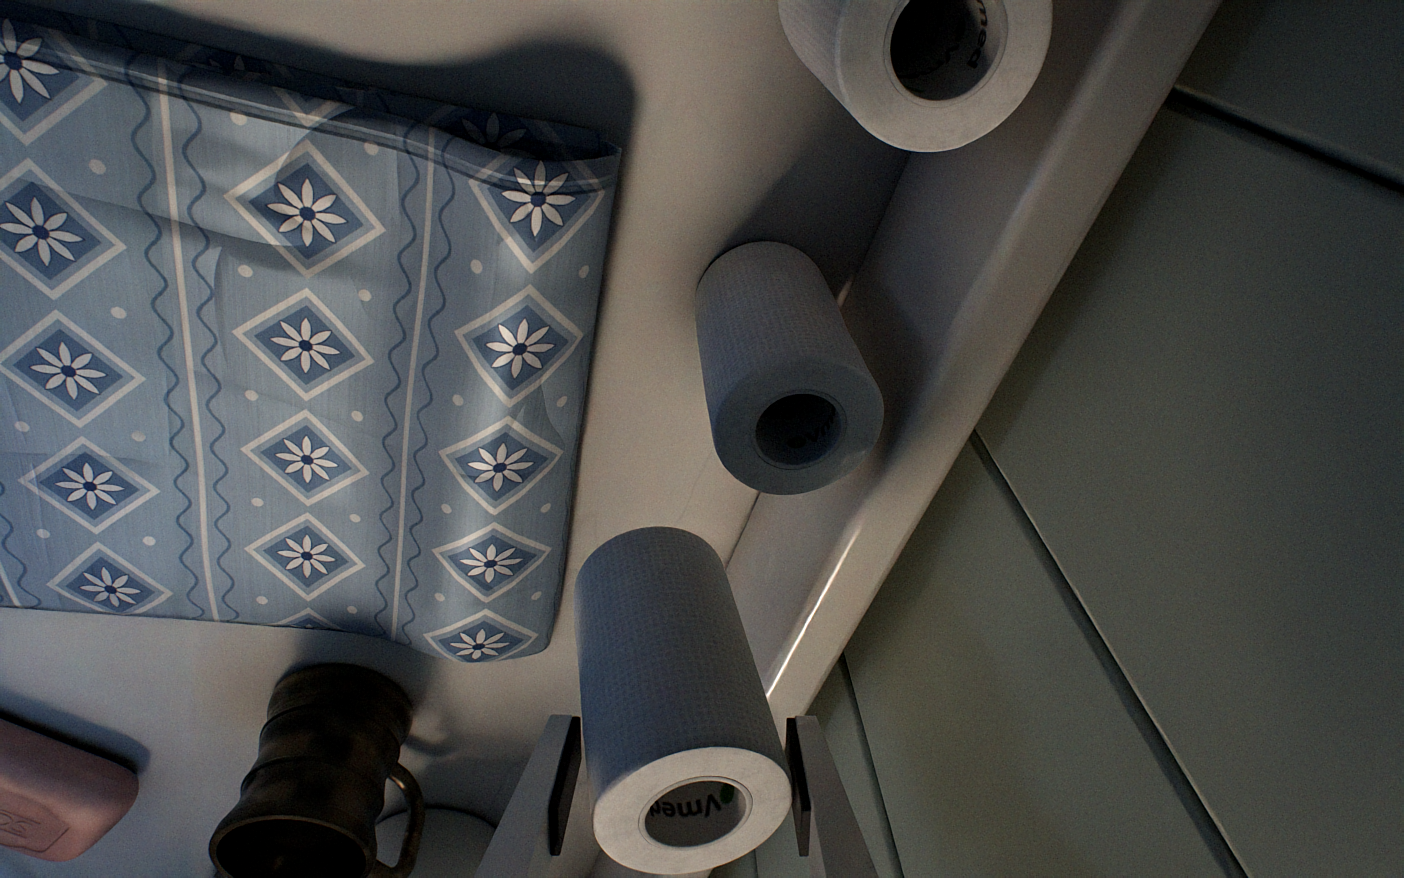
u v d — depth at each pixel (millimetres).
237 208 230
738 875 323
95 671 343
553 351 248
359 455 283
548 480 282
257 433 276
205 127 217
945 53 185
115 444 272
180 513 290
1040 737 179
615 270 262
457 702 371
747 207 254
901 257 235
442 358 251
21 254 233
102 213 229
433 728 380
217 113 216
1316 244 140
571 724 194
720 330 225
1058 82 176
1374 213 131
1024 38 161
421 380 259
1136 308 179
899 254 237
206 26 215
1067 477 188
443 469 272
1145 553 161
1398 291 124
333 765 318
